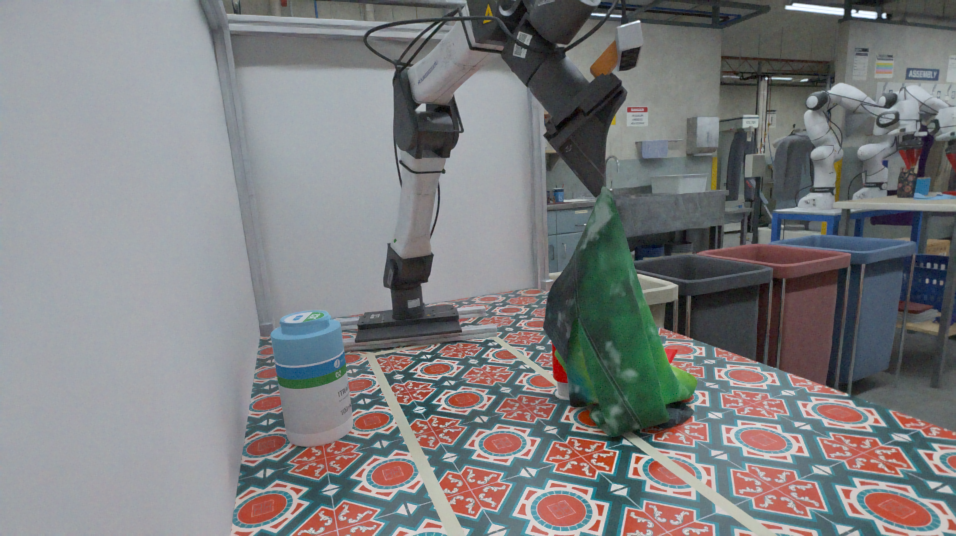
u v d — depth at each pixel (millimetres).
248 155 1001
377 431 595
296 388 549
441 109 801
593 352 555
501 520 426
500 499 454
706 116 4594
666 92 4517
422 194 829
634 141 4480
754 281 1791
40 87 191
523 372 747
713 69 4674
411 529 422
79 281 202
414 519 434
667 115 4567
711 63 4653
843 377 2192
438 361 816
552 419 597
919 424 531
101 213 237
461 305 1174
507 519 426
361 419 628
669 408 582
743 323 1852
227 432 489
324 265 1101
